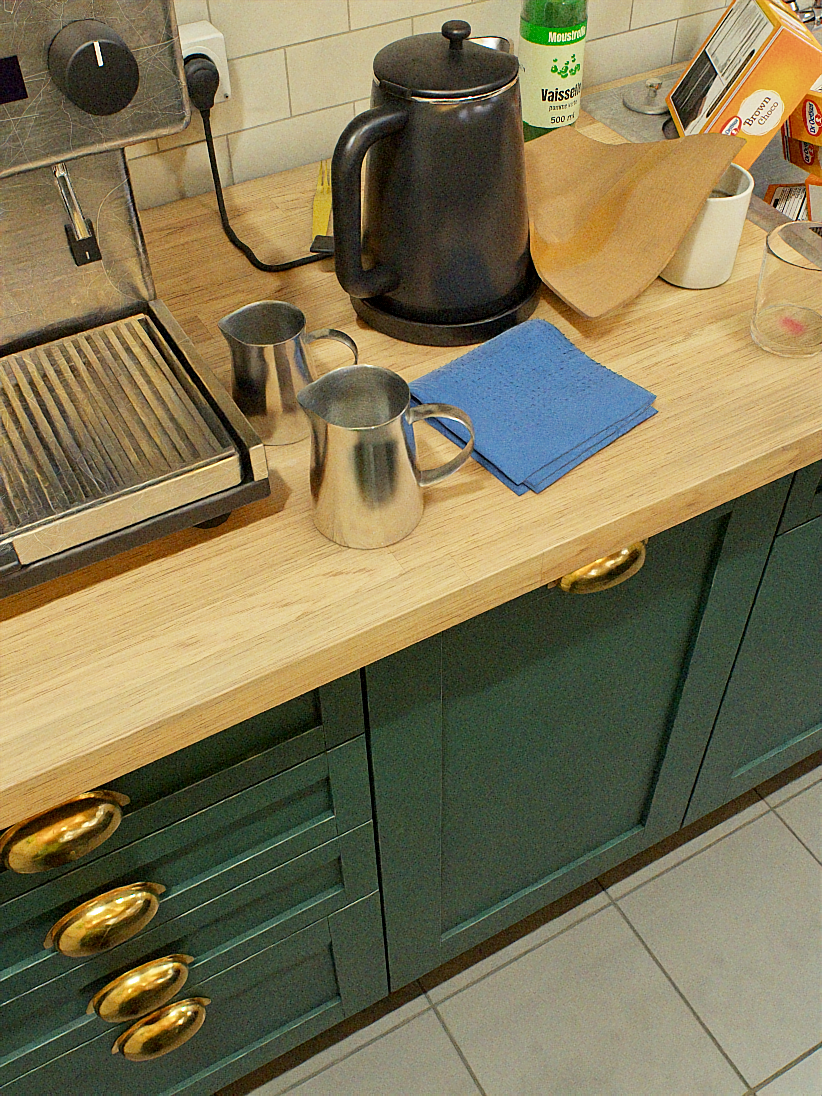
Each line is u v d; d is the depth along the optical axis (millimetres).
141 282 873
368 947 1207
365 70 1176
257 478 781
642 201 986
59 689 722
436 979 1497
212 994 1090
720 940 1528
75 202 713
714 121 1116
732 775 1444
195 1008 1069
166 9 573
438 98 841
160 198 1153
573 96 1175
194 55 1035
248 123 1148
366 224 957
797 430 890
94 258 830
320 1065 1421
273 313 870
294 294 1035
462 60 862
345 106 1192
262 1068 1420
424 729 962
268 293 1036
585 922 1550
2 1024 926
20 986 902
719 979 1491
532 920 1553
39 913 848
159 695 718
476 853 1209
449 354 966
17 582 732
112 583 786
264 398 854
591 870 1407
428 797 1048
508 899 1342
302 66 1137
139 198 1141
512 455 857
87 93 554
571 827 1300
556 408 897
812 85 1082
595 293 956
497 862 1255
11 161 582
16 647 747
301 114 1172
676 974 1496
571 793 1234
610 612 1011
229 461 760
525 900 1357
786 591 1157
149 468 791
